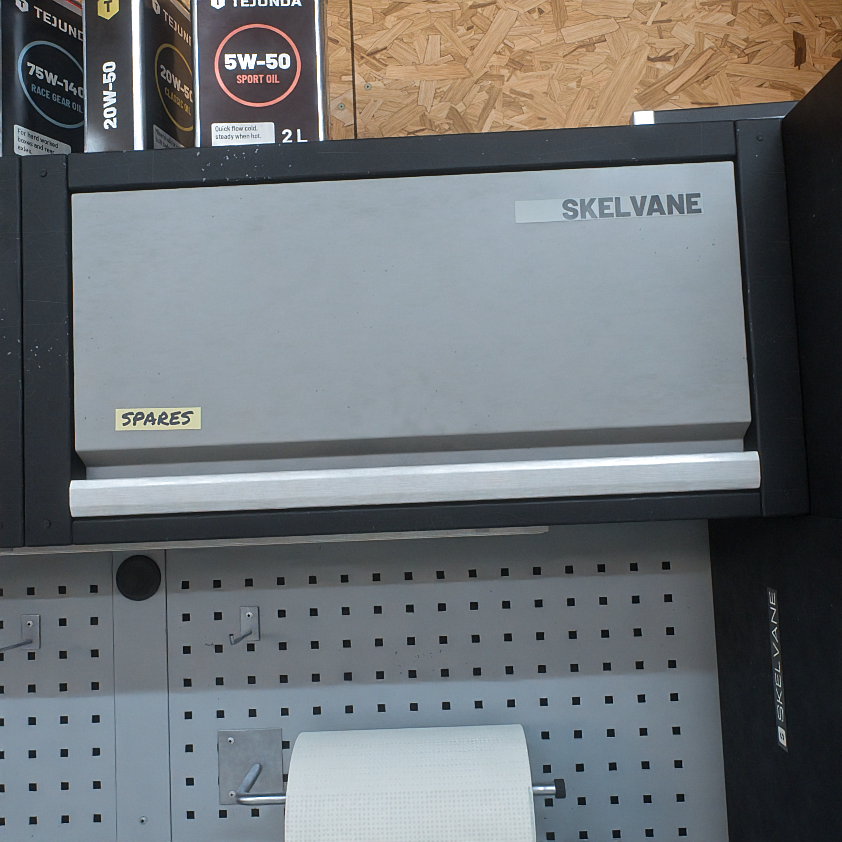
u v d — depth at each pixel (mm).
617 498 650
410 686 888
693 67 963
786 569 693
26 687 897
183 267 671
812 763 659
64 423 663
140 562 899
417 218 670
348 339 664
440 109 966
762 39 963
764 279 658
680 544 892
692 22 967
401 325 664
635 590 890
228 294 669
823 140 602
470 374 660
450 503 667
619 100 962
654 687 882
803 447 649
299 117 762
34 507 659
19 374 667
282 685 891
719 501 647
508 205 669
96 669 897
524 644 888
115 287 671
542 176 670
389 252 668
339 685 890
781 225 661
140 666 894
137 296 670
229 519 655
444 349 662
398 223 670
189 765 888
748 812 808
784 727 710
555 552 894
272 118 760
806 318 642
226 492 647
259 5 767
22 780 890
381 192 672
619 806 875
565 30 969
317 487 646
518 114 964
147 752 888
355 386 662
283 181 679
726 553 838
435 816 723
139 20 742
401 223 670
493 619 891
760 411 651
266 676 892
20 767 891
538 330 661
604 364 658
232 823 883
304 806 731
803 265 643
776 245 660
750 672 786
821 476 628
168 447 663
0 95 730
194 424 662
